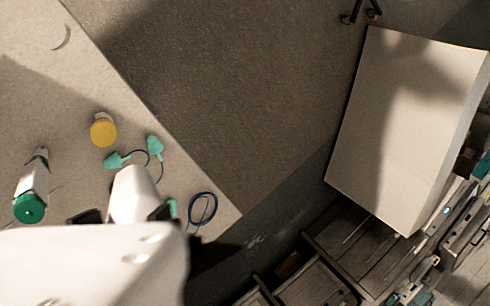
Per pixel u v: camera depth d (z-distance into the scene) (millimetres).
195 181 643
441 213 1836
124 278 58
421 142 1522
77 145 476
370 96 1779
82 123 465
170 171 600
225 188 1761
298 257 2383
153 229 99
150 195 206
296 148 1910
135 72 1209
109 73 453
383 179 1750
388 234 1950
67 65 409
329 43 1663
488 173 1883
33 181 331
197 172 635
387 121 1698
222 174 1704
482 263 1922
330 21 1594
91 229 95
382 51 1664
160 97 1322
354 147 1915
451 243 1737
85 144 483
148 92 1282
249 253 2160
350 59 1806
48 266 55
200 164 1599
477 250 1993
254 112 1624
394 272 1753
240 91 1521
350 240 2072
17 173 433
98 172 519
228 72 1438
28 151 429
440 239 1798
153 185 250
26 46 364
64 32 384
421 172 1534
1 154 407
